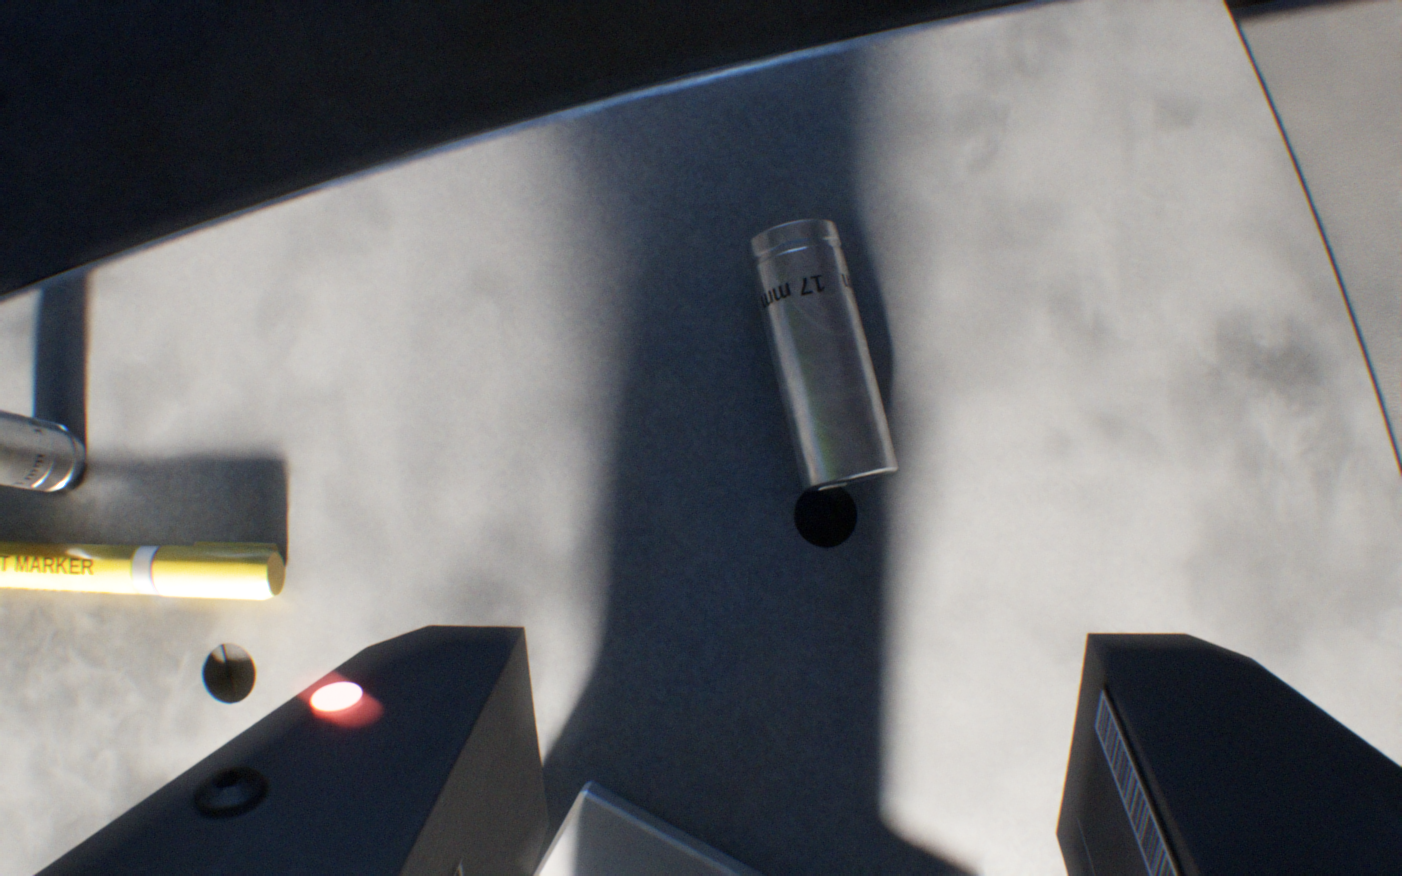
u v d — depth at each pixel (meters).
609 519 0.311
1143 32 0.333
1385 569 0.304
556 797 0.299
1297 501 0.308
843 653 0.304
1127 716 0.080
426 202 0.327
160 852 0.066
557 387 0.318
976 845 0.295
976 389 0.315
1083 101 0.329
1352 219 0.329
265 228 0.327
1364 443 0.311
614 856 0.279
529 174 0.328
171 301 0.324
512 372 0.319
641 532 0.311
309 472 0.315
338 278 0.324
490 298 0.322
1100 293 0.319
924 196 0.325
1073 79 0.331
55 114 0.948
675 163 0.328
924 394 0.315
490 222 0.326
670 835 0.282
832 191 0.326
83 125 0.945
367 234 0.326
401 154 0.419
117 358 0.322
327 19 0.955
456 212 0.327
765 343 0.319
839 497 0.318
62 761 0.302
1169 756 0.074
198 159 0.936
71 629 0.308
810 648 0.305
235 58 0.951
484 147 0.330
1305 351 0.316
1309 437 0.311
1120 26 0.334
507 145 0.330
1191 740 0.076
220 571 0.294
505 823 0.090
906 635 0.305
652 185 0.327
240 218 0.329
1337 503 0.308
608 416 0.316
